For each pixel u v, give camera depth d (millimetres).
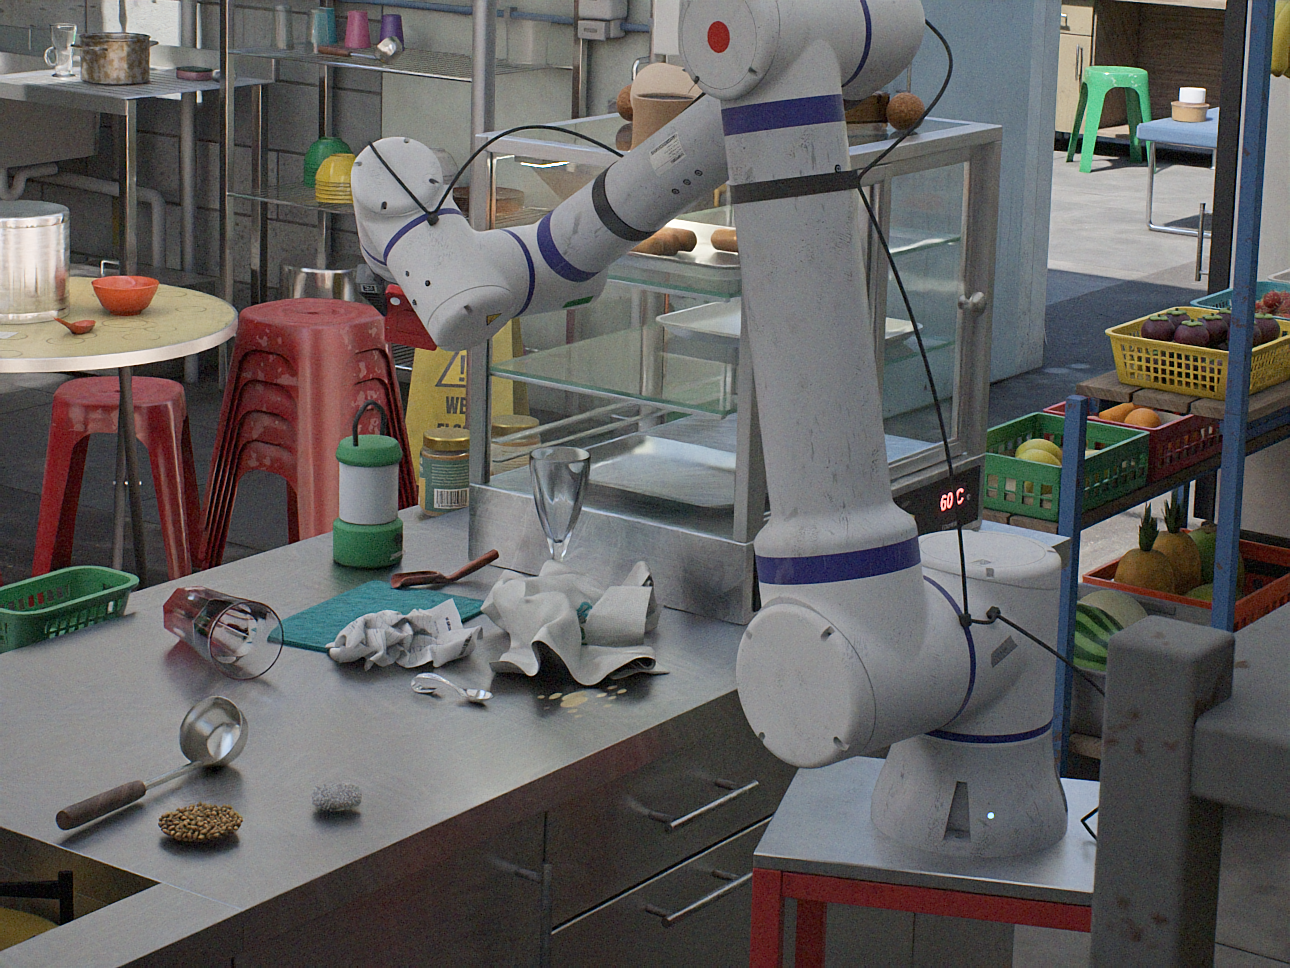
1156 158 13496
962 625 2764
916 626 2717
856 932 3537
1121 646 858
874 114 3702
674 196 3030
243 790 2827
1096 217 11748
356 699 3101
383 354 5901
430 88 8201
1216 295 5344
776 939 2839
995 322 8535
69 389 6240
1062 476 4986
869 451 2717
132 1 8837
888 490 2739
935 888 2800
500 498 3590
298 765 2900
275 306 5937
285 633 3304
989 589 2808
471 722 3041
